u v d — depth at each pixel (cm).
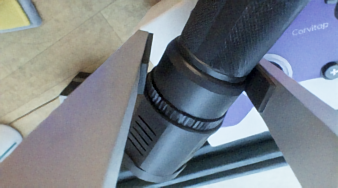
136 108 8.4
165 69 7.2
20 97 30.5
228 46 6.0
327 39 11.6
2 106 31.9
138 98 8.3
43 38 24.9
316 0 10.8
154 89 7.6
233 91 6.9
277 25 5.7
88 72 26.9
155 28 15.2
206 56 6.4
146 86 8.2
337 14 8.3
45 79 28.2
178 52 6.9
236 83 7.1
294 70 12.6
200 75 6.5
